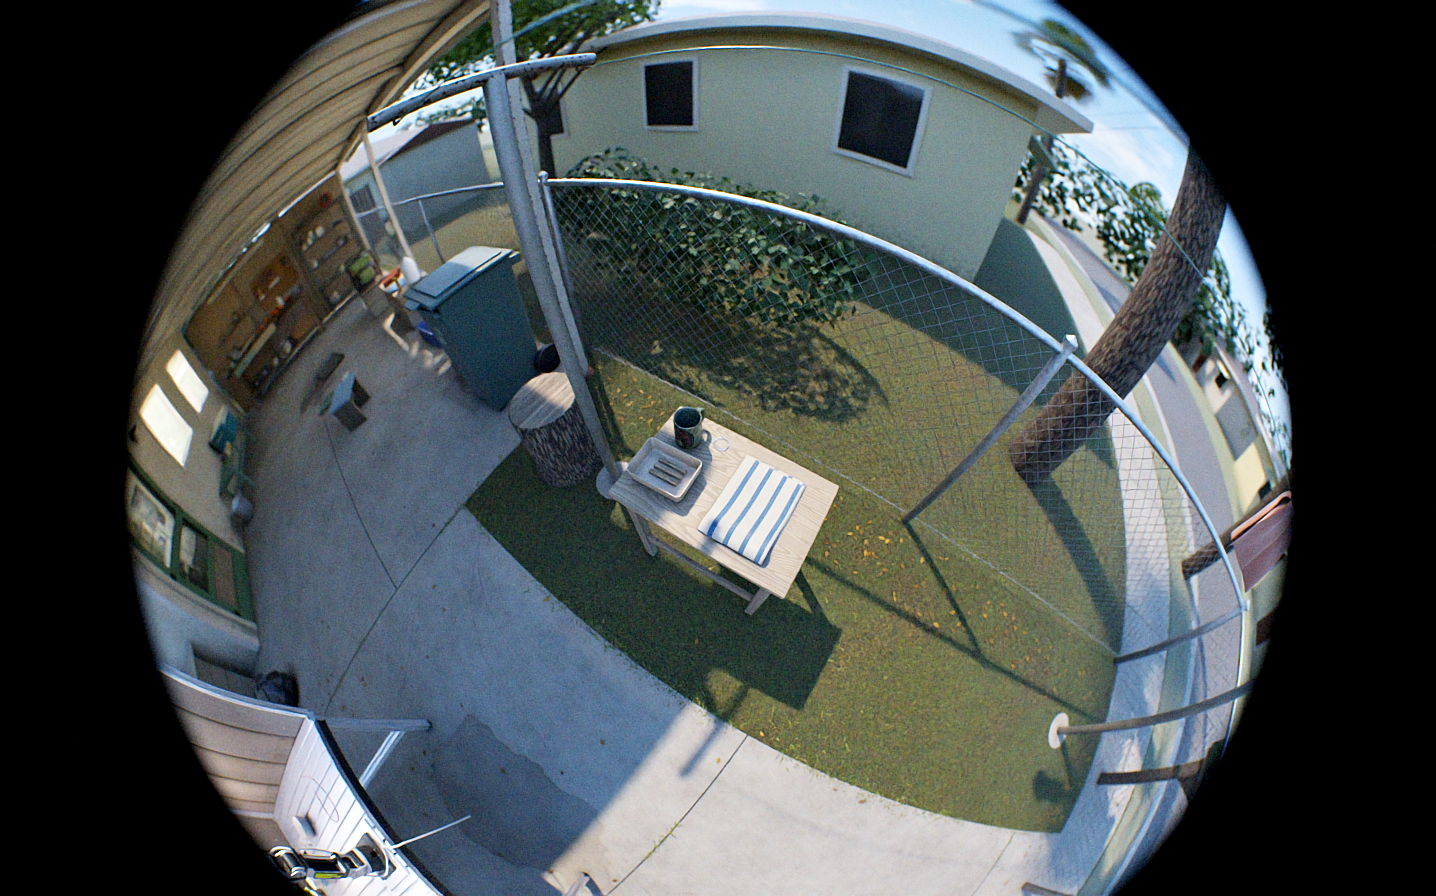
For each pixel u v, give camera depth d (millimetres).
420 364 2296
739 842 932
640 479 1040
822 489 1080
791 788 1062
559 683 1274
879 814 954
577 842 891
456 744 1057
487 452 1850
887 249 804
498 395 1892
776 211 901
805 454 1776
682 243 1835
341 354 2513
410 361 2330
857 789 1035
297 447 1892
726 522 1003
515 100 716
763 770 1111
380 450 1861
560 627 1399
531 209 628
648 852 895
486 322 1546
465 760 1024
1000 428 959
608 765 1106
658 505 1048
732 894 774
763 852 900
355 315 3018
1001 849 658
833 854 866
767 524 1013
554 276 1513
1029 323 671
